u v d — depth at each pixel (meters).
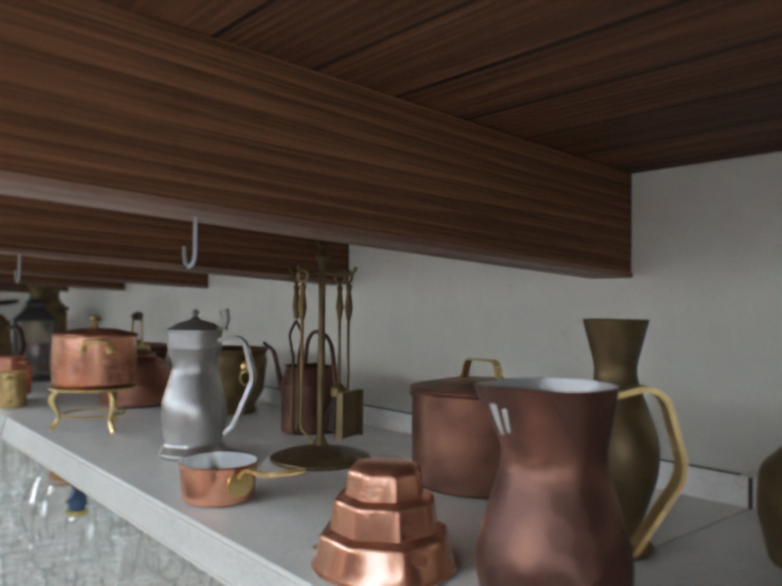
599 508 0.493
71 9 0.567
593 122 0.843
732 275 0.972
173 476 1.038
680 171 1.032
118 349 1.371
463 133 0.854
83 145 0.572
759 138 0.873
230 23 0.614
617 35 0.599
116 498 1.009
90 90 0.576
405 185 0.794
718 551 0.739
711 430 0.990
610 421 0.507
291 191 0.698
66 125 0.564
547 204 0.957
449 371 1.386
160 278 2.095
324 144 0.723
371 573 0.628
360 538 0.645
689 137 0.884
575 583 0.474
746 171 0.960
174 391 1.138
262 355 1.638
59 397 1.880
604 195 1.044
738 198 0.968
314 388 1.367
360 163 0.753
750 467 0.949
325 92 0.725
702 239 1.005
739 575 0.673
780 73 0.664
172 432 1.132
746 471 0.953
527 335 1.241
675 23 0.571
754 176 0.952
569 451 0.493
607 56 0.645
